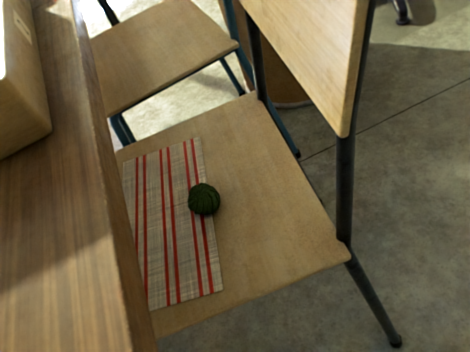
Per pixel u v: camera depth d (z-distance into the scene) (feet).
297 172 2.071
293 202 1.962
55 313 0.806
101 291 0.807
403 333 2.807
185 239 2.007
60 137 1.195
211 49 3.061
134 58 3.322
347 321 2.965
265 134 2.314
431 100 4.055
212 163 2.292
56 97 1.353
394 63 4.554
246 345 3.069
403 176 3.597
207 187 1.998
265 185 2.079
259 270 1.787
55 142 1.187
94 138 1.144
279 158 2.168
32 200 1.049
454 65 4.265
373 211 3.466
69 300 0.816
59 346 0.756
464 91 4.004
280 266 1.769
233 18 2.952
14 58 1.236
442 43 4.531
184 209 2.132
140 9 7.477
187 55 3.108
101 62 3.446
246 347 3.060
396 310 2.914
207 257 1.903
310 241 1.803
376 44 4.856
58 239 0.933
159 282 1.894
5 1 1.519
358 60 1.048
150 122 5.197
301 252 1.782
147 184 2.333
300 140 4.234
